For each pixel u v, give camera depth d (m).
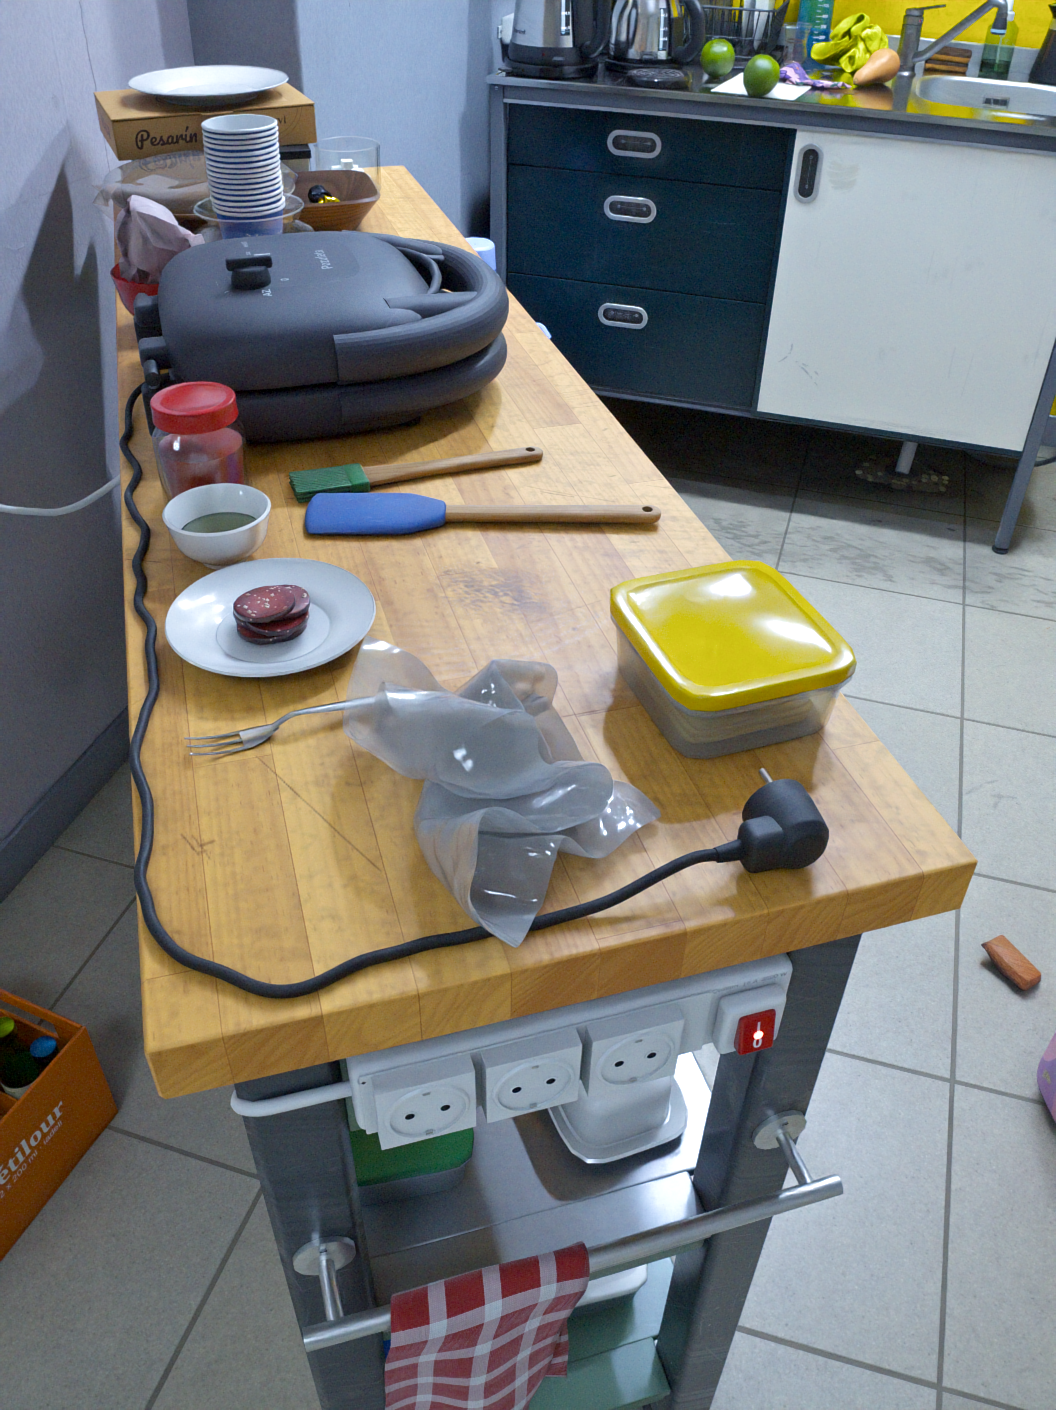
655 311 2.536
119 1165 1.403
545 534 0.860
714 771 0.655
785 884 0.588
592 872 0.592
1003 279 2.259
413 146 2.202
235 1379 1.211
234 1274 1.301
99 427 1.754
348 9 1.841
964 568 2.552
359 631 0.730
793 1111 0.775
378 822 0.618
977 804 1.947
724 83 2.305
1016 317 2.294
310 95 1.784
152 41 1.674
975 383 2.397
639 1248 0.712
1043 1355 1.241
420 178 2.267
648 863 0.598
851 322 2.400
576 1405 1.055
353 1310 0.770
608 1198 0.888
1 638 1.634
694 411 3.171
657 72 2.284
